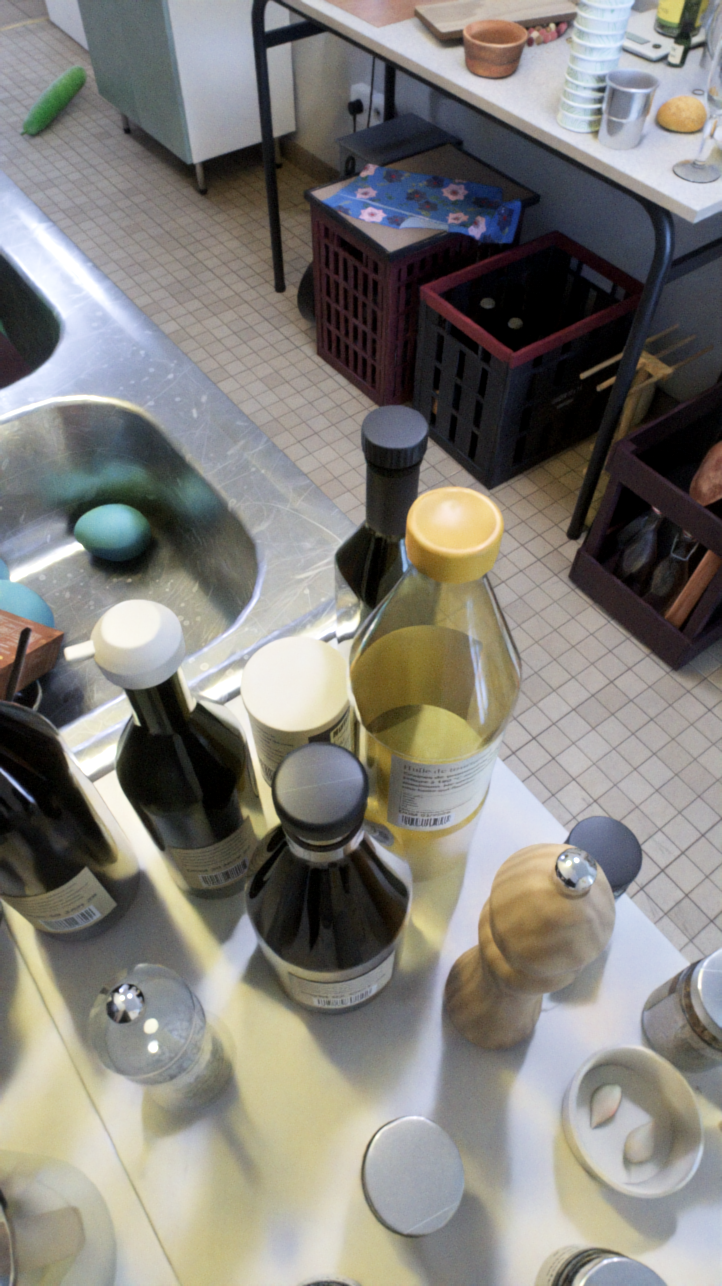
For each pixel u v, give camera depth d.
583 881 0.279
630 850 0.438
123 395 0.776
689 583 1.471
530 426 1.809
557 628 1.670
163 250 2.484
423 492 1.892
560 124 1.300
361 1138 0.426
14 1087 0.439
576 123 1.283
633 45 1.450
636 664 1.620
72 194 2.676
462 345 1.712
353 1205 0.409
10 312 0.999
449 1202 0.358
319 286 2.000
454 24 1.468
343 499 1.879
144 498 0.853
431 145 2.060
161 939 0.483
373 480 0.393
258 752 0.507
